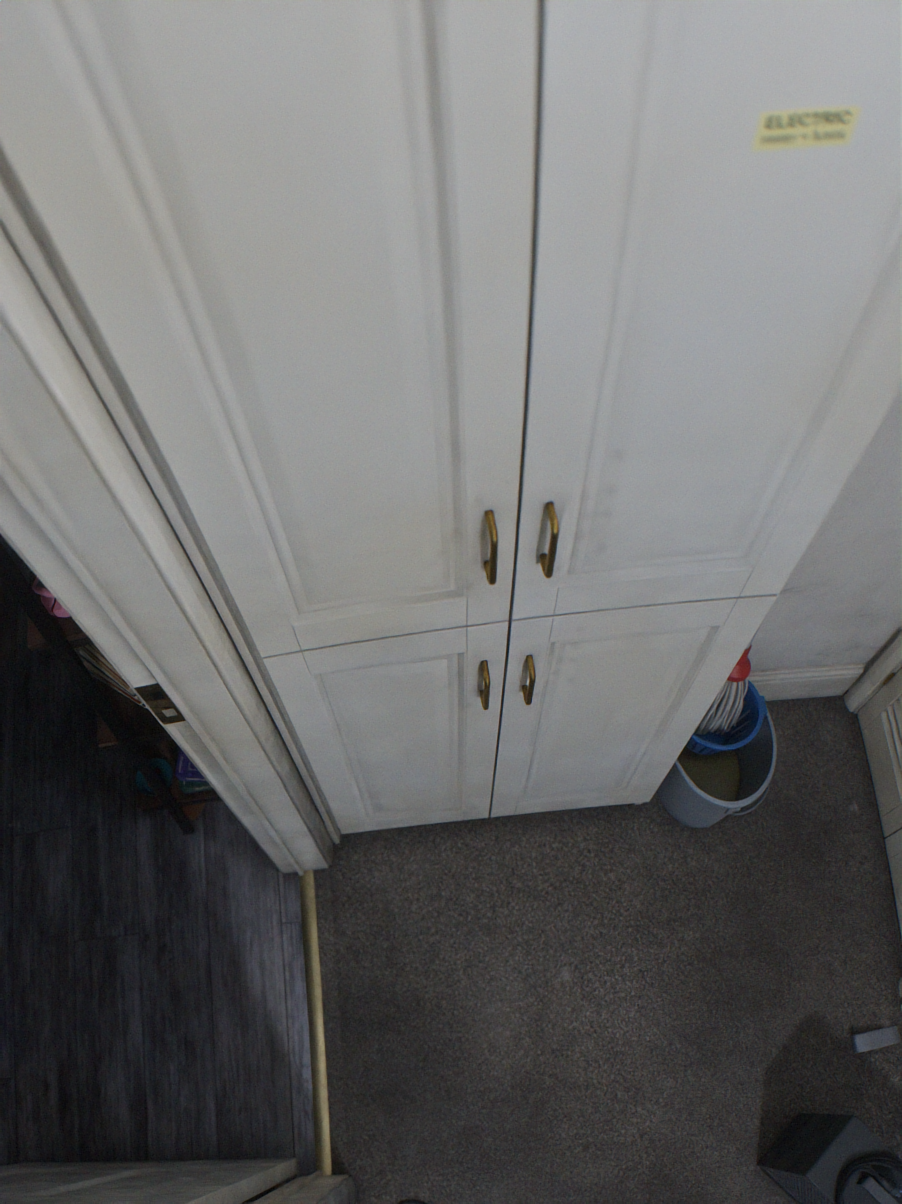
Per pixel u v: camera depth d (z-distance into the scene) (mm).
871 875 1683
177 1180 1611
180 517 856
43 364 577
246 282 559
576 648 1147
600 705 1328
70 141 432
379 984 2020
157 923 2211
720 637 1079
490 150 437
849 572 1283
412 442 743
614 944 1861
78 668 1324
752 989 1750
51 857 2330
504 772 1628
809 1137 1532
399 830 2046
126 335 604
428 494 825
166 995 2181
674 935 1819
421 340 619
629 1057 1823
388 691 1290
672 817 1846
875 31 313
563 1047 1872
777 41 335
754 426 676
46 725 2388
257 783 1508
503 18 349
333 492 821
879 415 630
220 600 1024
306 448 754
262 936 2122
